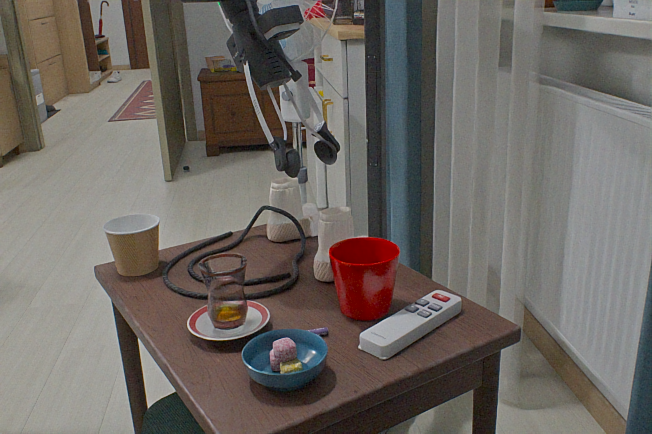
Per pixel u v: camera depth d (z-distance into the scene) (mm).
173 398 1112
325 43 2577
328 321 883
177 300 959
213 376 769
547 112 1499
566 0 1462
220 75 3933
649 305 690
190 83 4387
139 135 4765
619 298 1249
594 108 1284
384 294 866
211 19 4280
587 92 1390
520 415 1585
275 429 675
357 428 766
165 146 3519
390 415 791
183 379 766
